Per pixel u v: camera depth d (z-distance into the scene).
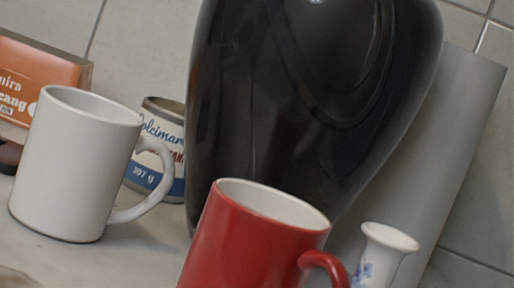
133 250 0.658
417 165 0.775
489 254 0.939
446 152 0.773
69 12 0.996
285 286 0.518
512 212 0.928
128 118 0.662
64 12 0.998
